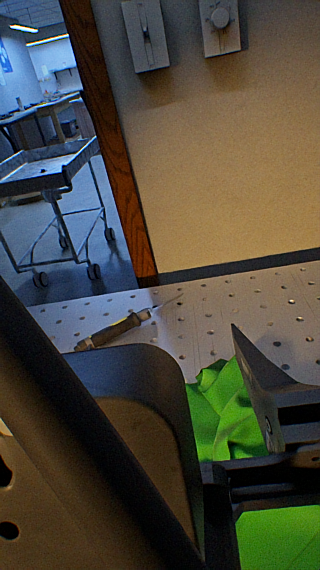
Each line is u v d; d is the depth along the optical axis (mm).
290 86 760
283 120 797
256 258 985
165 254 975
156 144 821
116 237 2987
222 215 916
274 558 342
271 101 776
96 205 3801
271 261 991
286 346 574
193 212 911
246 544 353
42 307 815
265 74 748
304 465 131
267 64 738
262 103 778
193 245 961
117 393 58
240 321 646
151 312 698
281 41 717
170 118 792
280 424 133
